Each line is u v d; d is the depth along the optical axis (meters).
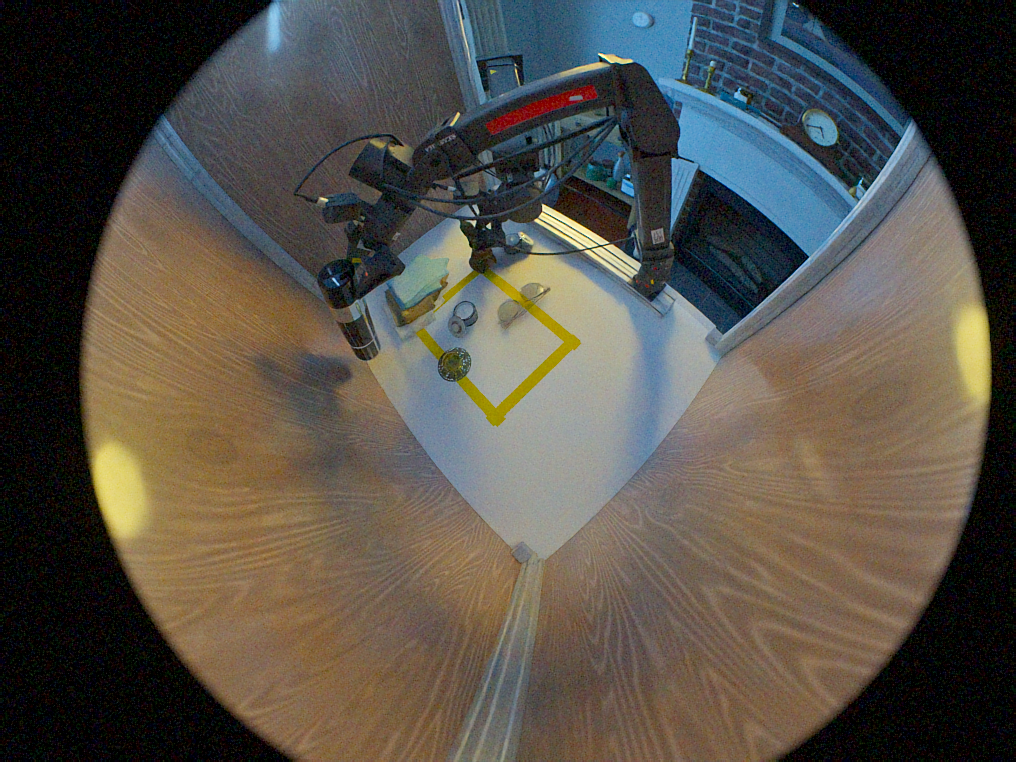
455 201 0.230
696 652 0.065
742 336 0.411
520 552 0.398
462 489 0.464
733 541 0.120
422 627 0.136
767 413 0.194
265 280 0.285
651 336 0.527
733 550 0.114
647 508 0.287
